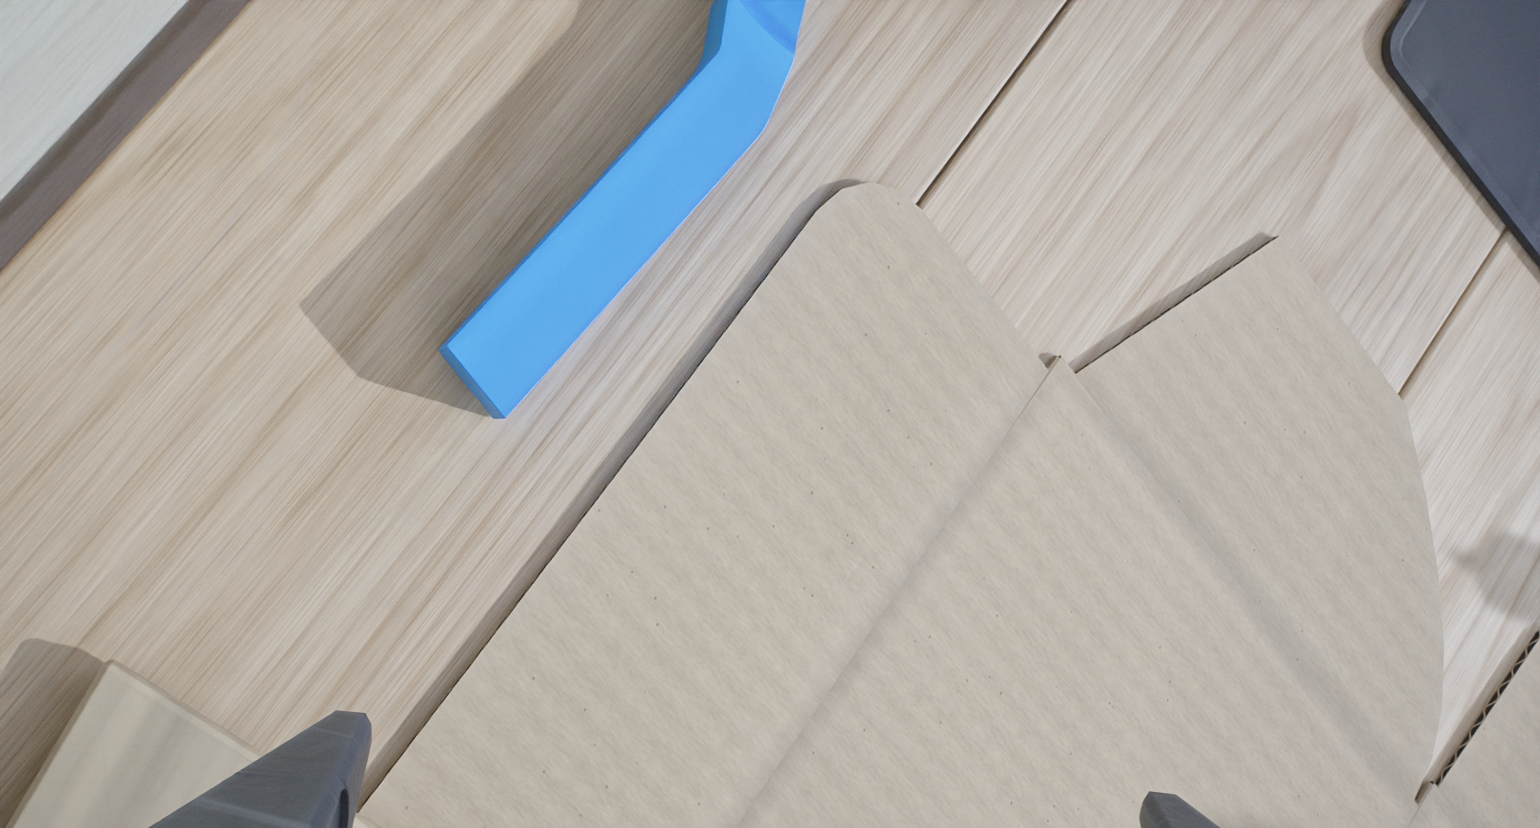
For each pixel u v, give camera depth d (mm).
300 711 330
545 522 348
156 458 320
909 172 381
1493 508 445
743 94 344
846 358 372
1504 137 441
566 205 350
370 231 335
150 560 320
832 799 370
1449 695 439
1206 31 411
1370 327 430
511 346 325
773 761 365
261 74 328
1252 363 413
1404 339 434
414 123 339
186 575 322
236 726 326
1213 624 408
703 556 359
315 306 331
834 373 370
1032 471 389
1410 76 429
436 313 340
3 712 311
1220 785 409
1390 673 428
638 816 353
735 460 361
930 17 383
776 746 365
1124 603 399
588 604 349
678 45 360
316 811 131
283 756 140
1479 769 439
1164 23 407
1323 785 420
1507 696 442
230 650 325
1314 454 420
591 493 352
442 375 341
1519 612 448
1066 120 396
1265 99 418
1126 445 399
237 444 326
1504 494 446
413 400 338
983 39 388
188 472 322
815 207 372
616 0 355
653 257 358
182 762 311
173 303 322
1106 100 401
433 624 340
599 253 332
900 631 376
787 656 366
